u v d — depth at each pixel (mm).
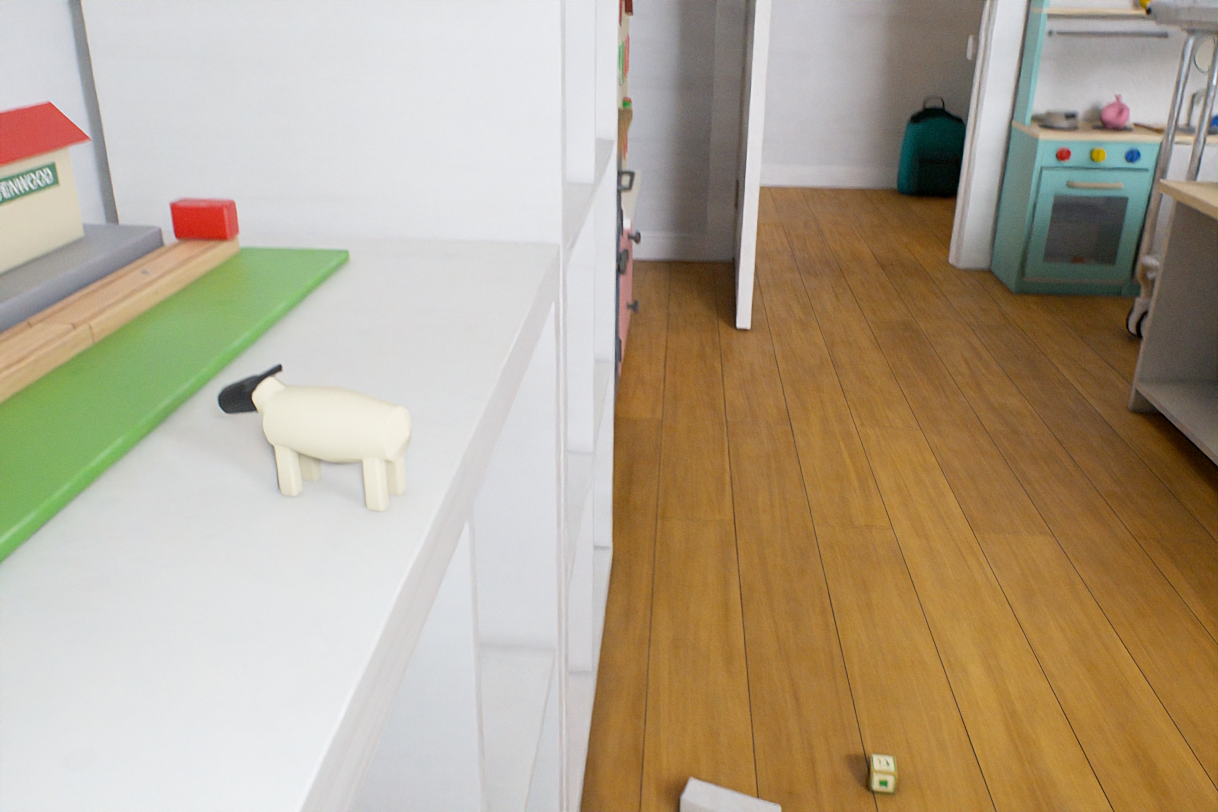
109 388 543
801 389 2663
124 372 564
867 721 1492
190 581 392
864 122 5020
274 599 381
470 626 561
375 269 793
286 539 421
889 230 4294
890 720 1495
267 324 654
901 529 2004
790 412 2525
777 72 4959
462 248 854
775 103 5013
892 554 1918
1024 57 3454
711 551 1920
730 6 3476
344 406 433
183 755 306
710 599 1775
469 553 544
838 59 4919
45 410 515
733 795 1314
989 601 1779
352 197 894
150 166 895
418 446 504
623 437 2380
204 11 844
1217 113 3489
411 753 597
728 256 3799
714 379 2721
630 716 1496
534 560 953
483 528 943
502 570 959
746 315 3065
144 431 506
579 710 1448
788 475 2212
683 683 1566
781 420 2480
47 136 682
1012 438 2400
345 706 328
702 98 3612
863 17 4842
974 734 1469
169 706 326
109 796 291
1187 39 2634
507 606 974
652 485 2161
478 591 969
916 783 1380
